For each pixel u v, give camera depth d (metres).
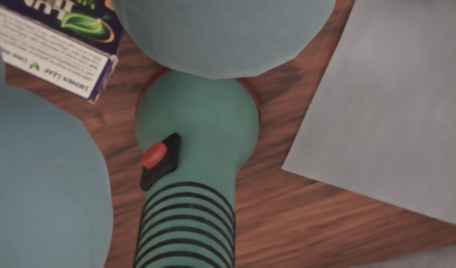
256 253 0.640
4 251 0.071
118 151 0.609
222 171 0.509
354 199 0.620
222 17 0.082
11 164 0.072
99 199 0.078
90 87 0.507
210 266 0.438
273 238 0.634
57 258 0.073
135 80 0.587
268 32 0.085
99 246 0.078
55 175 0.074
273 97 0.590
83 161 0.077
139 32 0.089
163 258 0.438
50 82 0.506
